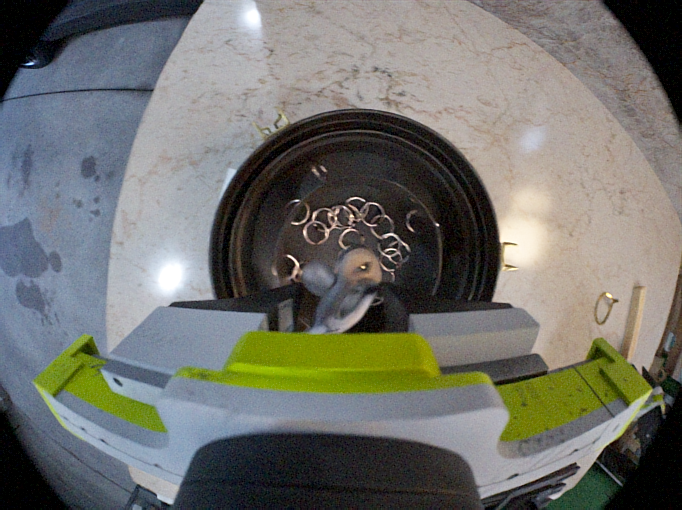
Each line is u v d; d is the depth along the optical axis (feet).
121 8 1.716
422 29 0.757
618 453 2.507
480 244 0.718
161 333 0.210
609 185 0.899
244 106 0.768
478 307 0.265
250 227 0.775
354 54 0.763
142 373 0.165
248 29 0.720
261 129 0.595
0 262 3.060
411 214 0.808
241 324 0.233
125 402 0.165
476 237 0.682
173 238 0.811
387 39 0.759
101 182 3.190
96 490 4.195
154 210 0.792
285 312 0.326
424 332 0.218
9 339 3.324
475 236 0.690
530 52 0.784
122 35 2.769
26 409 3.635
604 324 1.015
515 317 0.225
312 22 0.733
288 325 0.341
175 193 0.791
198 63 0.727
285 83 0.766
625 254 0.967
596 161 0.876
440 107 0.807
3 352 3.339
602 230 0.927
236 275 0.690
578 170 0.874
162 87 0.728
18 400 3.575
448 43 0.770
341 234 0.833
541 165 0.859
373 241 0.853
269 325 0.260
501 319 0.225
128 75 2.954
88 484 4.149
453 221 0.780
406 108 0.802
